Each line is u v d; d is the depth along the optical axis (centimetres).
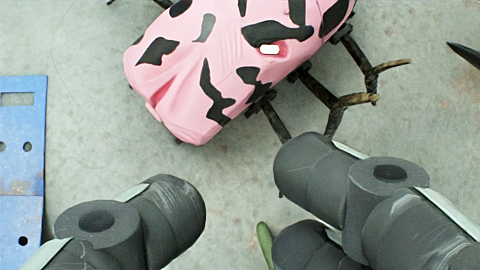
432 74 34.7
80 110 31.0
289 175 10.9
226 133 32.0
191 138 26.0
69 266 8.6
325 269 11.0
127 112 31.4
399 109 33.9
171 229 10.8
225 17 24.2
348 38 28.4
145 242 10.3
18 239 27.8
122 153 30.9
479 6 36.4
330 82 33.5
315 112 33.0
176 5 25.0
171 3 28.3
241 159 31.8
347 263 10.8
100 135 30.9
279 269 12.0
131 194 11.2
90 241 9.4
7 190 29.3
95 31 31.9
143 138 31.2
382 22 34.8
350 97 24.6
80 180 30.3
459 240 7.4
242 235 31.1
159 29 25.0
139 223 10.1
